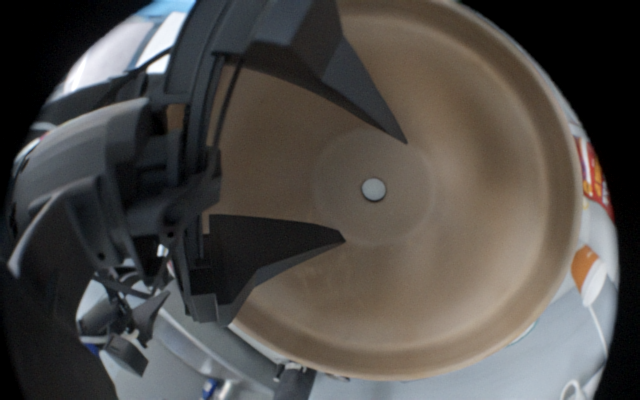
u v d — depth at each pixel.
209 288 0.076
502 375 0.172
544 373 0.098
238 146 0.120
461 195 0.124
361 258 0.208
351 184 0.174
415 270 0.180
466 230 0.131
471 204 0.118
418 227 0.175
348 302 0.200
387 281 0.195
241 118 0.100
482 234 0.116
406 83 0.073
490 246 0.110
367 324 0.188
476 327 0.118
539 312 0.059
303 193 0.185
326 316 0.197
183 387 0.713
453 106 0.068
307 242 0.105
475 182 0.104
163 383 0.649
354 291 0.203
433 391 0.258
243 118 0.101
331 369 0.170
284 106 0.105
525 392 0.113
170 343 0.725
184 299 0.101
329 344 0.188
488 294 0.112
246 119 0.103
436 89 0.064
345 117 0.124
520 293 0.082
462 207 0.128
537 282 0.064
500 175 0.077
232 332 0.504
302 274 0.202
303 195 0.186
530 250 0.070
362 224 0.196
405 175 0.150
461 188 0.120
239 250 0.092
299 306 0.196
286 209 0.185
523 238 0.075
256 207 0.167
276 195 0.173
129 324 0.200
